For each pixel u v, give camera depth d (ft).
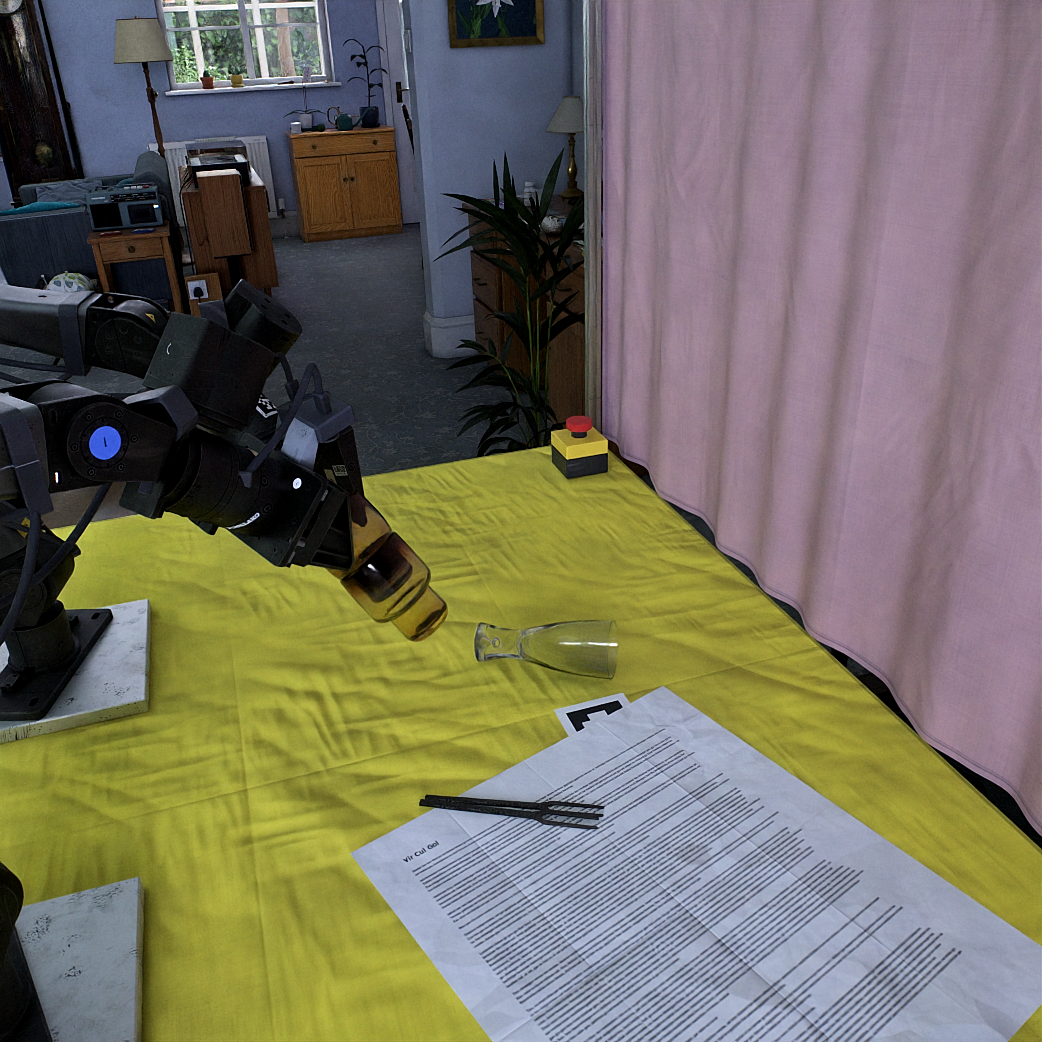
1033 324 2.250
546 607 3.646
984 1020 2.075
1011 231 2.271
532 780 2.804
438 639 3.478
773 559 3.596
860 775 2.776
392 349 15.267
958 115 2.400
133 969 2.203
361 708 3.135
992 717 2.663
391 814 2.703
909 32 2.465
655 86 3.895
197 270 16.760
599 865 2.510
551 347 10.894
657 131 3.947
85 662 3.320
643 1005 2.142
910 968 2.199
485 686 3.219
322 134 22.490
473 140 13.515
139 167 17.097
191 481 2.069
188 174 18.325
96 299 2.767
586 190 4.492
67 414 1.801
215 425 2.120
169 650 3.470
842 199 2.881
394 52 23.388
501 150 13.707
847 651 3.298
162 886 2.494
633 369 4.605
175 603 3.761
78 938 2.285
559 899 2.415
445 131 13.333
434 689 3.213
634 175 4.187
